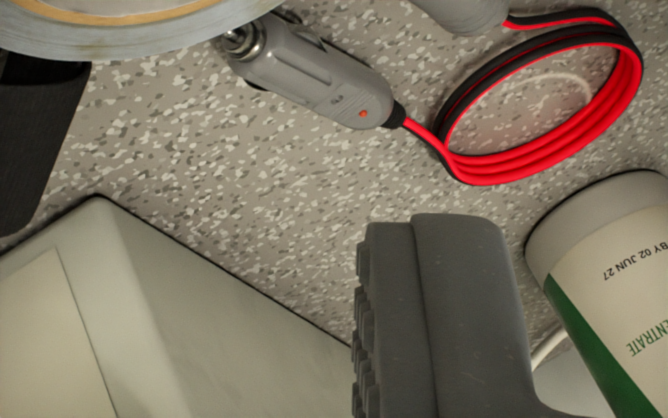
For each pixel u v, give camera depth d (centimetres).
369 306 9.5
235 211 46.1
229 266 49.0
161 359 38.4
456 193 51.5
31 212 34.5
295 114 42.7
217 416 39.3
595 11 44.2
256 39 36.2
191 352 40.4
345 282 53.9
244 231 47.4
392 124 42.7
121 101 38.6
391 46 41.8
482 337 8.6
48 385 39.4
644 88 50.7
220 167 43.5
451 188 51.0
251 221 47.0
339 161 46.1
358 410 9.4
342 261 52.3
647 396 51.8
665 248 53.5
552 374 71.1
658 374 51.5
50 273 40.8
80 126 38.8
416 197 50.5
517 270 59.9
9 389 39.9
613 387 53.4
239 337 45.4
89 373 39.0
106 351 39.1
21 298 40.9
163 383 38.0
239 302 47.6
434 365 8.3
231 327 45.2
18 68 32.0
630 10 45.7
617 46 44.6
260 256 49.3
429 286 9.0
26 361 40.0
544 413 7.9
